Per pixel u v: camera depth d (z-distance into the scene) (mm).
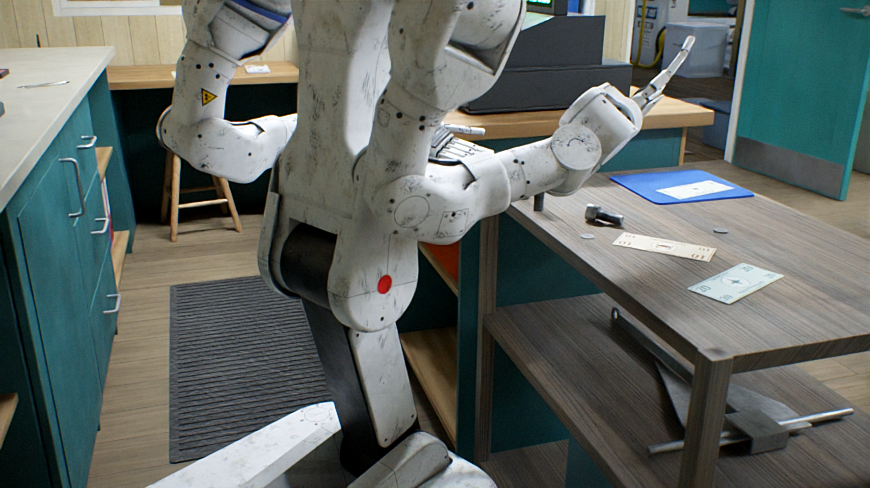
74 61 2647
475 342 1804
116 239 3247
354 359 1213
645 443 1255
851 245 1279
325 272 1117
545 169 1096
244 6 1185
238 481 1345
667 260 1211
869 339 984
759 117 4616
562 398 1382
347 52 1042
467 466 1388
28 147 1475
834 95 4107
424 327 2477
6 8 3432
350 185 1073
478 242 1716
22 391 1419
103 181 3124
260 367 2451
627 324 1620
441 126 1529
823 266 1192
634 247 1260
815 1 4143
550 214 1424
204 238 3572
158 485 1334
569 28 1697
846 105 4045
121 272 2935
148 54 3669
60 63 2598
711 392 929
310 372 2422
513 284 1781
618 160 1751
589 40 1721
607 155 1148
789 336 971
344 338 1191
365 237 1077
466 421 1875
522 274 1779
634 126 1159
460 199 1029
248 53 1253
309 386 2340
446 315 2486
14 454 1456
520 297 1799
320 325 1225
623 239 1295
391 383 1284
